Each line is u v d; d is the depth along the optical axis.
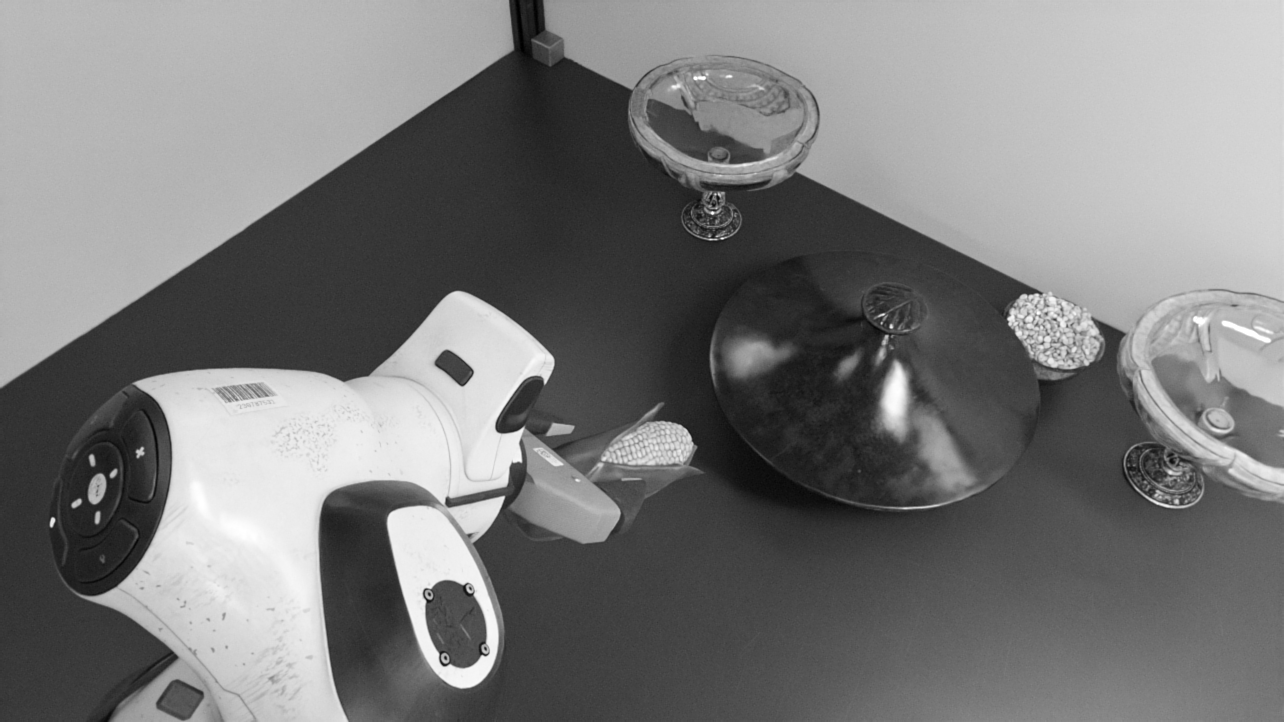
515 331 0.413
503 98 1.387
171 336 1.088
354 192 1.250
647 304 1.138
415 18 1.258
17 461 0.979
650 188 1.271
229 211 1.168
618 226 1.222
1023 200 1.096
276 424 0.315
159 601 0.284
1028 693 0.853
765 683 0.852
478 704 0.315
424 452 0.380
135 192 1.046
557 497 0.473
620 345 1.097
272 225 1.206
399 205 1.236
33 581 0.897
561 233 1.212
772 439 0.907
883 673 0.861
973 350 0.967
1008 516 0.967
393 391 0.392
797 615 0.893
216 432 0.295
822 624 0.889
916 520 0.961
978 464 0.894
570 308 1.131
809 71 1.171
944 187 1.156
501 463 0.417
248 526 0.293
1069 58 0.951
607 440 0.601
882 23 1.060
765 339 0.974
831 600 0.904
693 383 1.064
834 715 0.836
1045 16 0.938
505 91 1.398
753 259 1.191
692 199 1.259
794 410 0.918
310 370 1.062
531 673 0.852
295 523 0.305
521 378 0.403
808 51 1.151
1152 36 0.887
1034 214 1.099
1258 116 0.875
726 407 0.933
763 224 1.232
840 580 0.917
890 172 1.194
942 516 0.965
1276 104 0.859
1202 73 0.881
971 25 0.994
